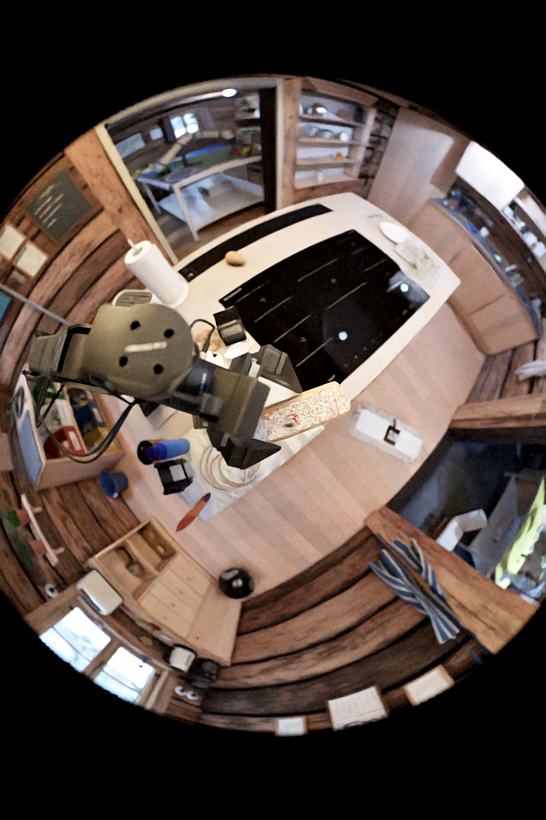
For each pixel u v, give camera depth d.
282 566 1.389
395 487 1.457
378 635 0.429
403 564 0.781
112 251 0.790
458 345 1.592
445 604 0.330
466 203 0.648
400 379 1.550
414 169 0.744
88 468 1.100
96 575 0.536
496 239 0.674
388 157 0.798
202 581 1.206
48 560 0.372
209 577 1.337
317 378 0.619
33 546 0.279
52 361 0.130
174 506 1.446
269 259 0.670
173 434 0.603
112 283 1.009
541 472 0.933
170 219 1.805
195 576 1.202
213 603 1.053
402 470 1.471
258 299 0.649
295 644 0.617
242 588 1.120
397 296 0.655
